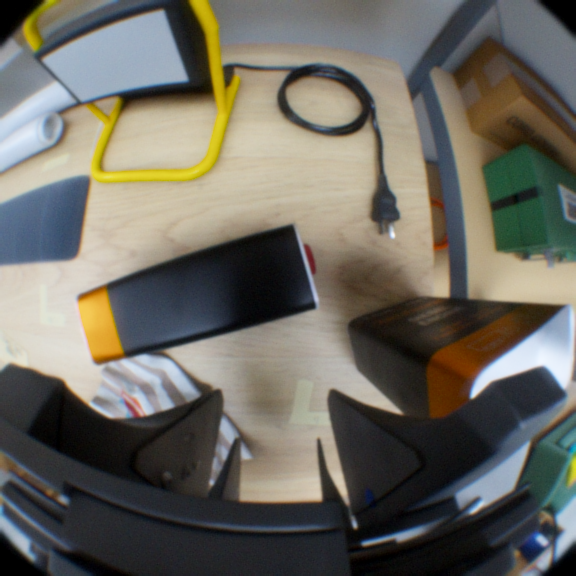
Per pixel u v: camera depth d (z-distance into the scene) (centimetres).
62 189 25.0
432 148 61.5
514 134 24.3
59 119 21.9
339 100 28.9
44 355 25.6
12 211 23.5
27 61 11.8
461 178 28.2
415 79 32.2
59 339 25.9
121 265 26.9
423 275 29.8
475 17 13.5
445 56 24.9
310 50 28.5
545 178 19.0
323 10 21.8
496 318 12.6
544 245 19.9
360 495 7.6
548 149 22.8
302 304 17.8
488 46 17.1
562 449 91.7
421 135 56.0
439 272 68.0
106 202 26.5
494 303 15.4
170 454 6.0
